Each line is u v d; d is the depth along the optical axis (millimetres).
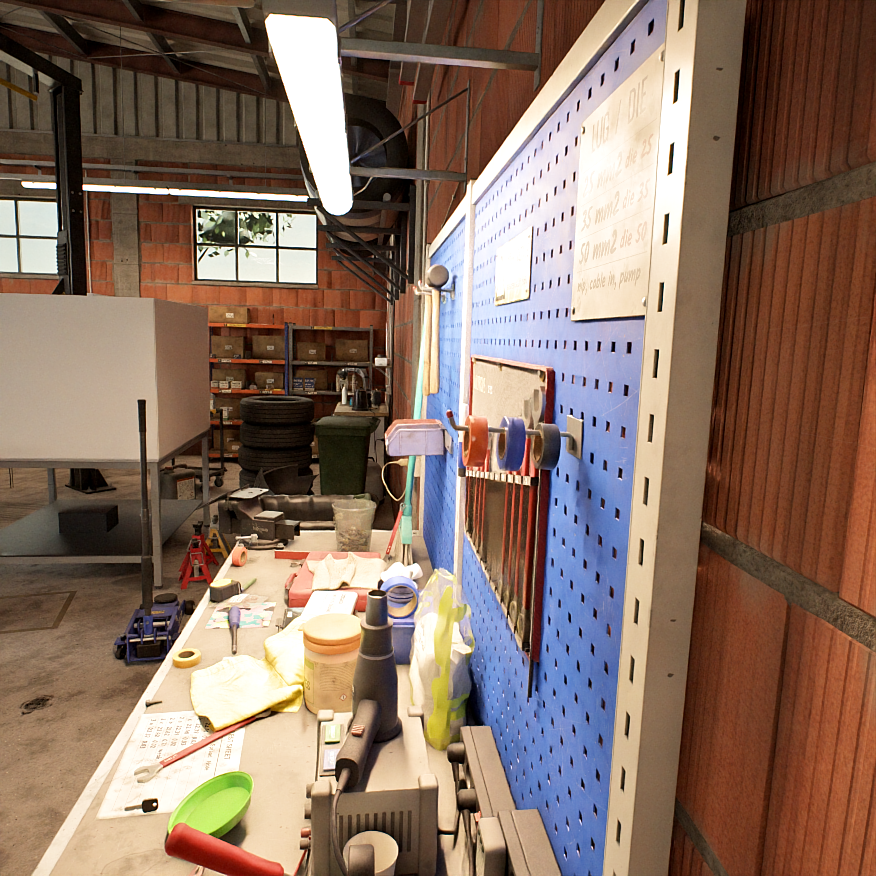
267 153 8250
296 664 1440
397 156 3807
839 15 386
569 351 749
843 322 383
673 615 503
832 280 392
